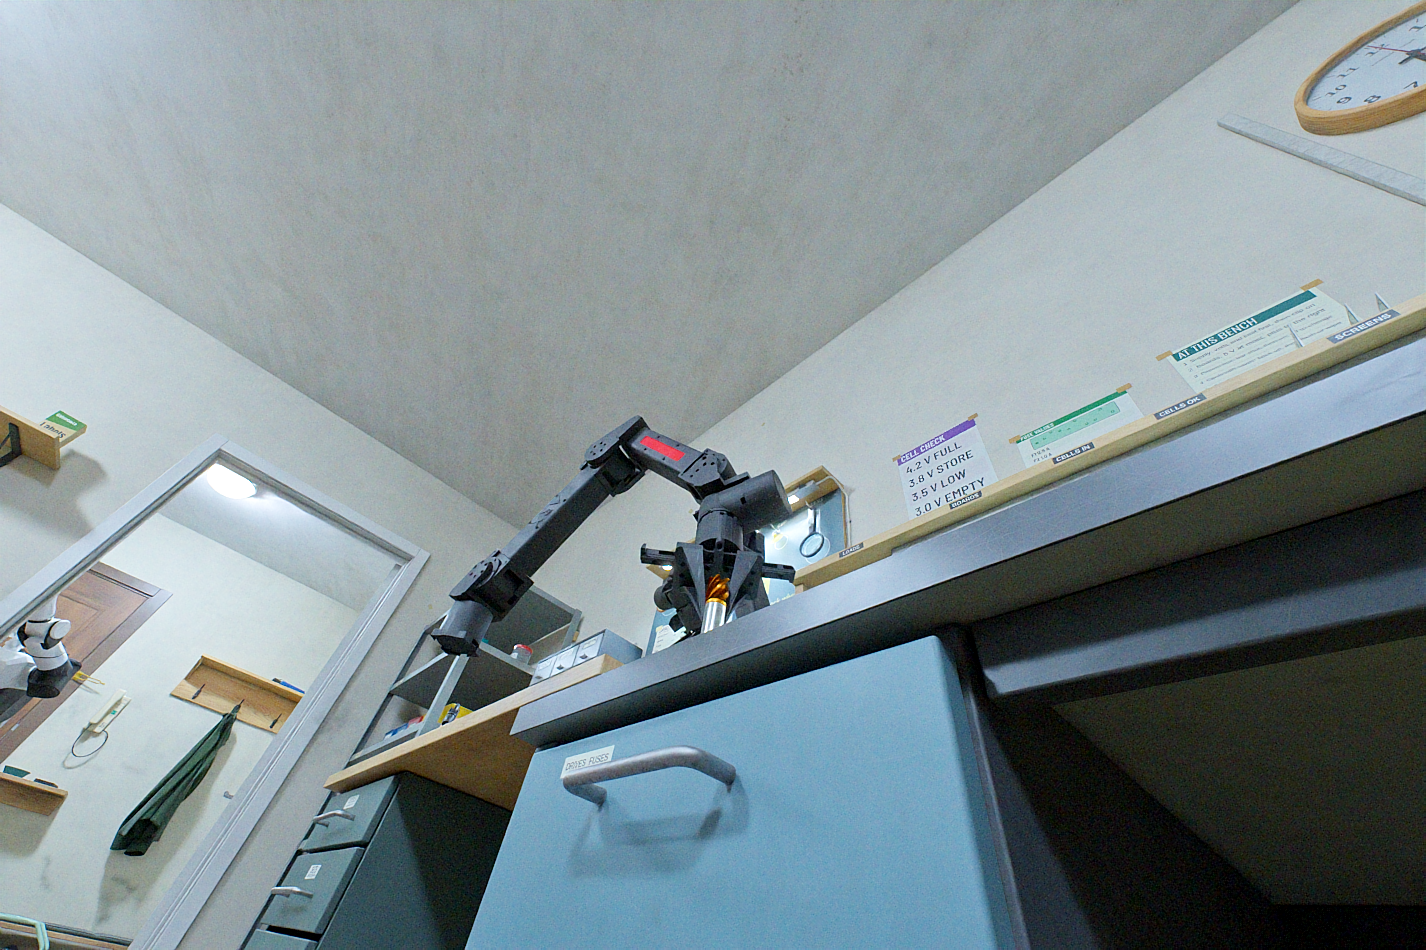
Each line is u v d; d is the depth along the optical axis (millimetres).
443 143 1859
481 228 2046
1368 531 193
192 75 1836
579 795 374
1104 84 1483
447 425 2807
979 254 1711
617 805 369
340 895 1000
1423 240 820
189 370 2504
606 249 2025
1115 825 310
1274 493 202
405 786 1142
